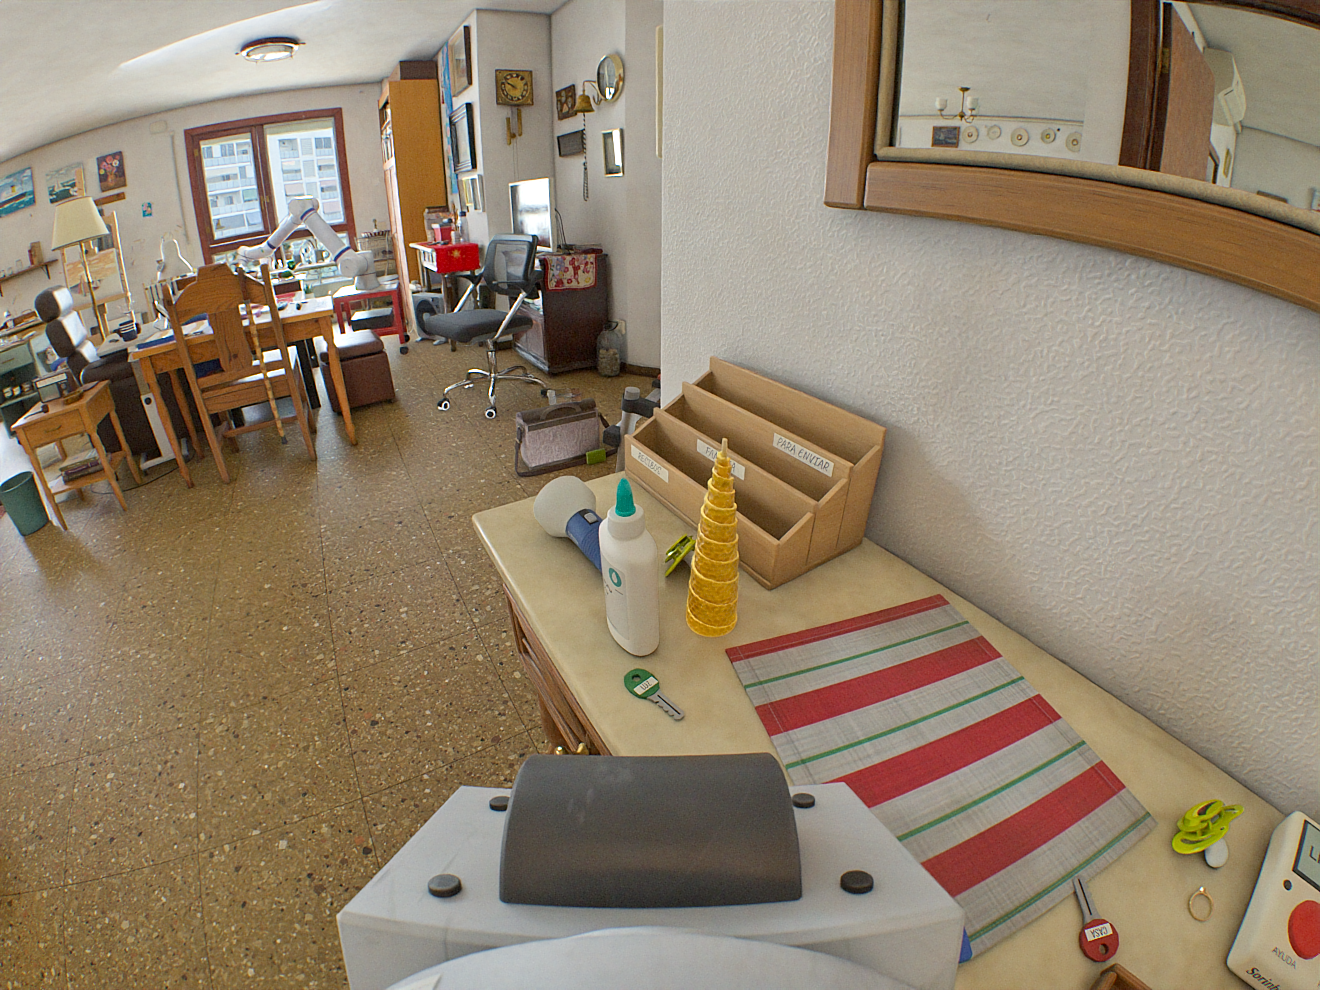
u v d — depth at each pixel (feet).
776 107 1.521
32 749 2.869
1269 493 0.739
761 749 1.045
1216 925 0.558
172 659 4.144
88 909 1.981
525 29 9.988
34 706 3.253
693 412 2.024
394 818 3.188
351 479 7.325
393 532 6.194
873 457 1.490
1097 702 1.082
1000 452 1.264
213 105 11.908
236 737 3.553
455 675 4.361
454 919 0.237
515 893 0.261
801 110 1.449
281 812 3.081
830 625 1.350
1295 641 0.711
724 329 2.070
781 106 1.504
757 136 1.627
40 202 9.712
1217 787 0.814
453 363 12.263
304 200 10.758
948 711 1.096
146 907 2.190
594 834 0.283
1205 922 0.573
